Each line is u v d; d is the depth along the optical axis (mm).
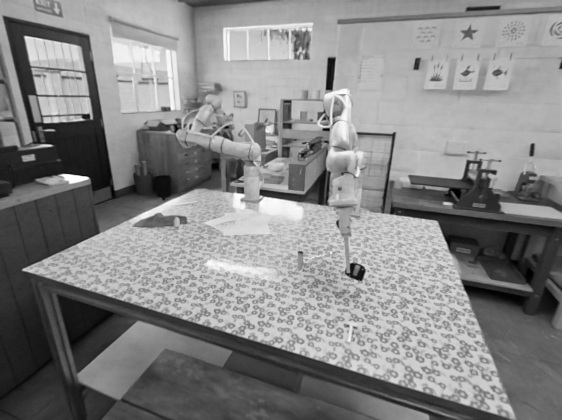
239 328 817
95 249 1216
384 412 1190
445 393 647
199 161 4935
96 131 3858
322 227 1470
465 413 631
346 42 2523
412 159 2630
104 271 1066
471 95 2350
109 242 1276
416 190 2432
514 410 1451
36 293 1101
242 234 1375
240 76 5459
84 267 1088
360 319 860
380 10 4463
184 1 4866
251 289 984
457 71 2228
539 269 2007
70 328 1732
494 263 2371
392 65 2463
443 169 2573
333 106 1190
